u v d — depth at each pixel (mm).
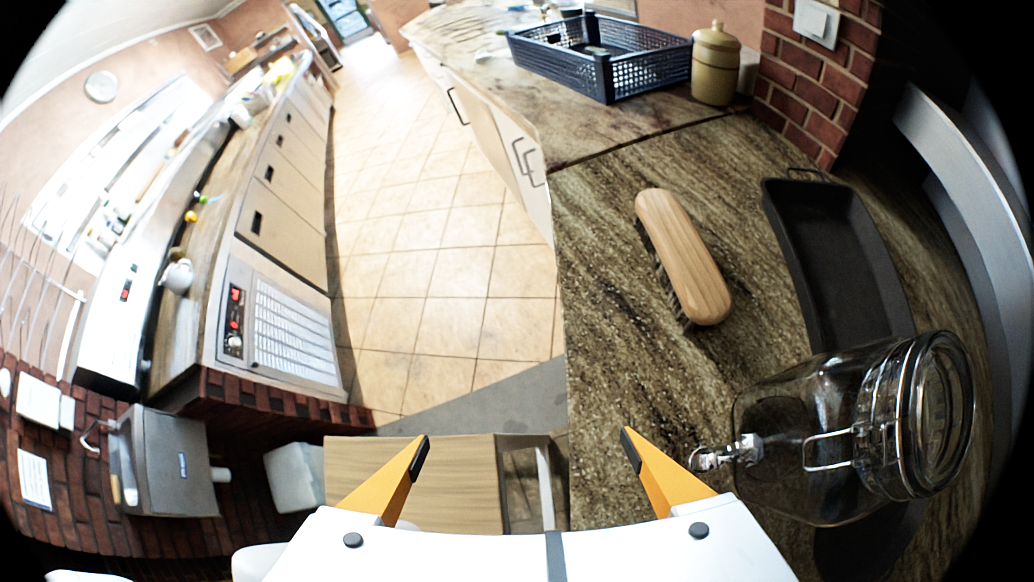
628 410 328
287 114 1821
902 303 216
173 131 1388
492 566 62
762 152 424
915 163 262
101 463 351
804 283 281
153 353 721
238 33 2258
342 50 6092
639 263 401
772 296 328
